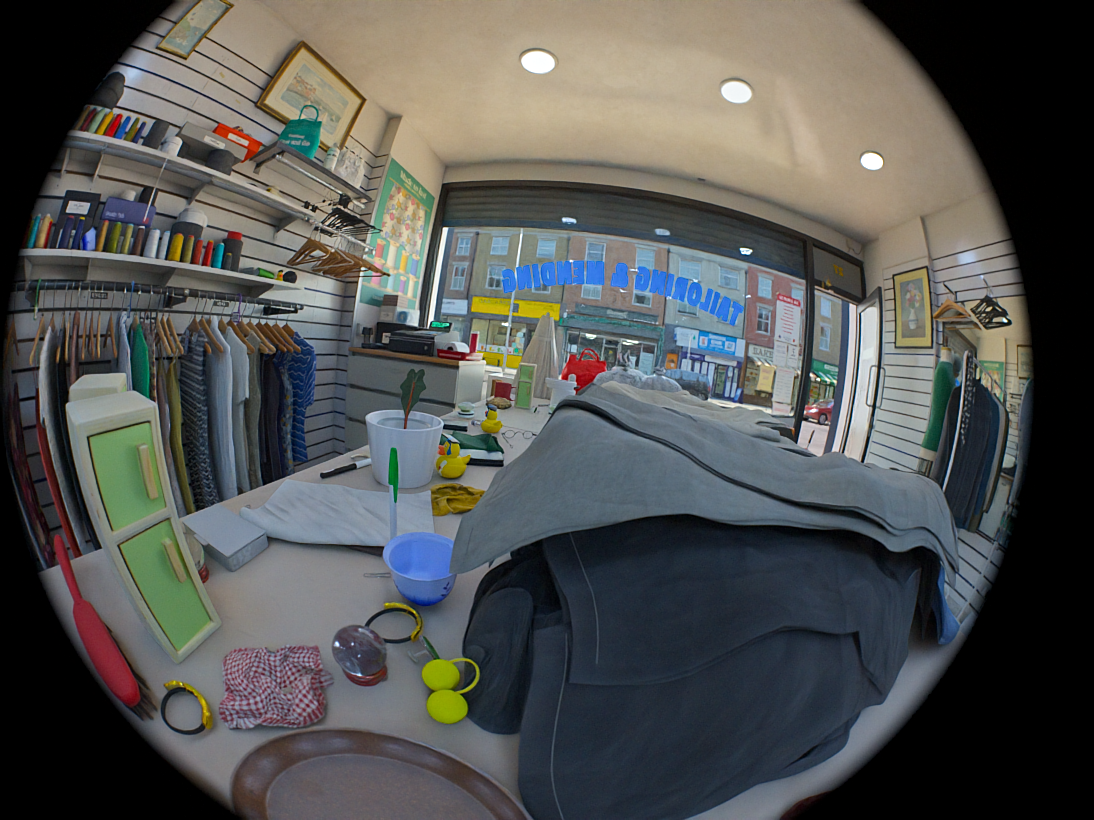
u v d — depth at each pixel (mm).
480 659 182
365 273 1932
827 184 1306
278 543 292
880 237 1359
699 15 544
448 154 2360
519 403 1496
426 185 2370
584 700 129
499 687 163
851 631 74
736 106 1096
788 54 488
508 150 2255
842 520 129
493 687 163
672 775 64
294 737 69
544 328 2061
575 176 2357
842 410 2173
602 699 128
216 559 211
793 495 172
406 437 508
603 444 218
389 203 1973
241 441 893
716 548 176
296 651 154
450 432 943
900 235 1064
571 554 219
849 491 137
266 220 1160
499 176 2492
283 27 531
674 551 188
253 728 63
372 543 335
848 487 139
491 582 274
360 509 426
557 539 238
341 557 311
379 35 882
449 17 823
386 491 508
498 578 278
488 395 2298
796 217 1923
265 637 157
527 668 179
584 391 348
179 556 120
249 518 285
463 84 1426
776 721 60
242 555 231
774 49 515
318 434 1871
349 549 331
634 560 198
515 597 220
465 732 131
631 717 112
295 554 286
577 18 799
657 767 74
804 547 147
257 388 976
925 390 957
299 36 671
